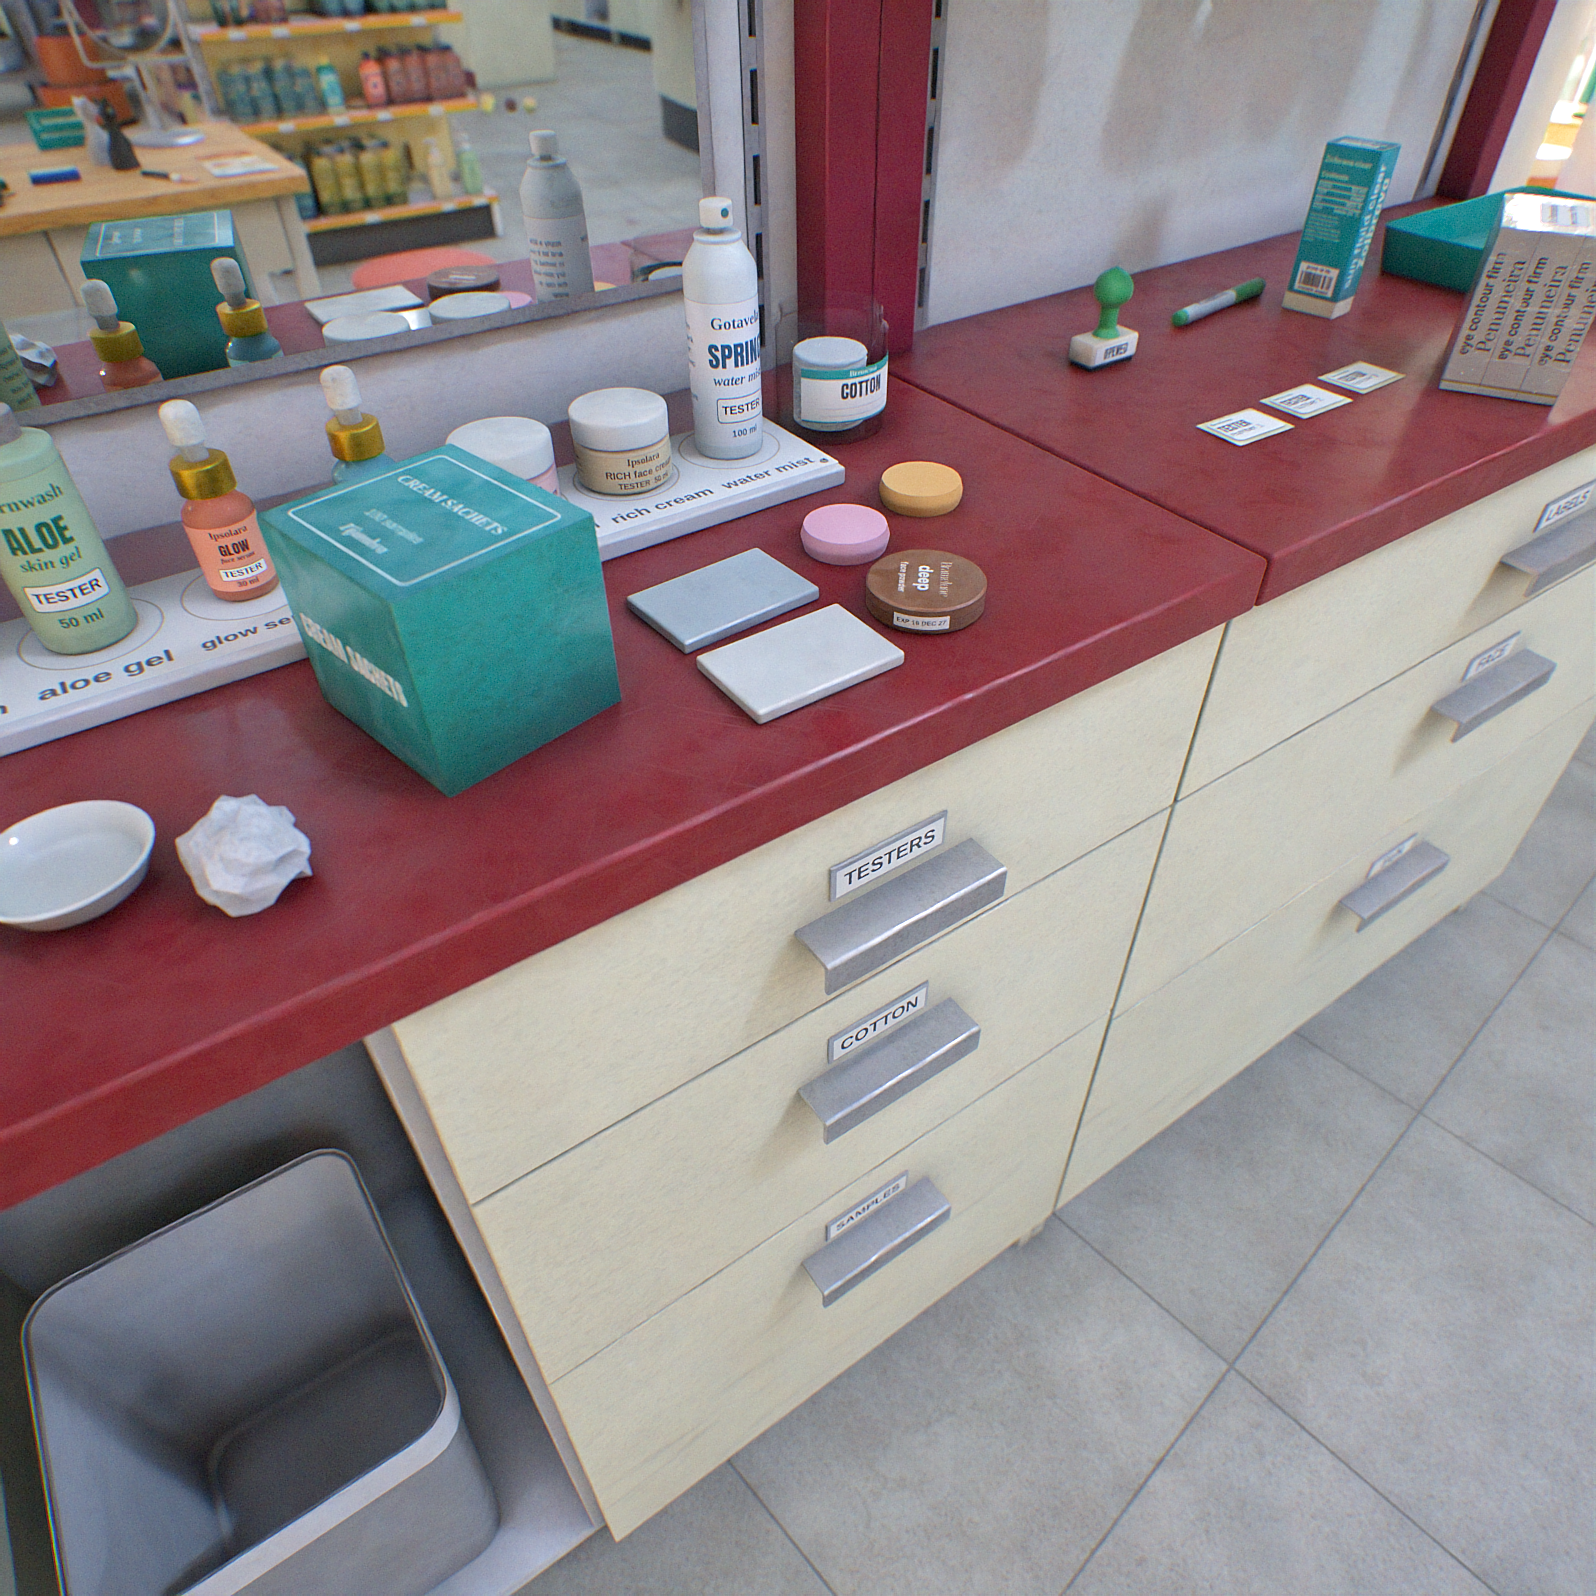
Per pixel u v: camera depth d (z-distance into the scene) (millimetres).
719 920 546
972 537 659
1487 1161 1333
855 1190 836
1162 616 603
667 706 533
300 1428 1013
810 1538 1042
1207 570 628
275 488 701
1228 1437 1106
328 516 469
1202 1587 1012
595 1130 585
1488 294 778
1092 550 646
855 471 727
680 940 536
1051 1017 874
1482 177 1229
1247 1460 1090
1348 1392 1137
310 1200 919
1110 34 879
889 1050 713
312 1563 754
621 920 502
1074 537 658
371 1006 421
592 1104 570
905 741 528
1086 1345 1174
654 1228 683
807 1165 762
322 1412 1023
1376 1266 1236
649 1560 1030
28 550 507
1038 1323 1191
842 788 519
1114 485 711
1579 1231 1266
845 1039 687
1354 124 1111
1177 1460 1091
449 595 433
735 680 536
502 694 477
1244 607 652
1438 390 826
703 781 491
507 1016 493
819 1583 1016
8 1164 366
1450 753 1106
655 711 530
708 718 526
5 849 439
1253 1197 1299
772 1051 647
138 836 450
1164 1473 1082
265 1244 915
